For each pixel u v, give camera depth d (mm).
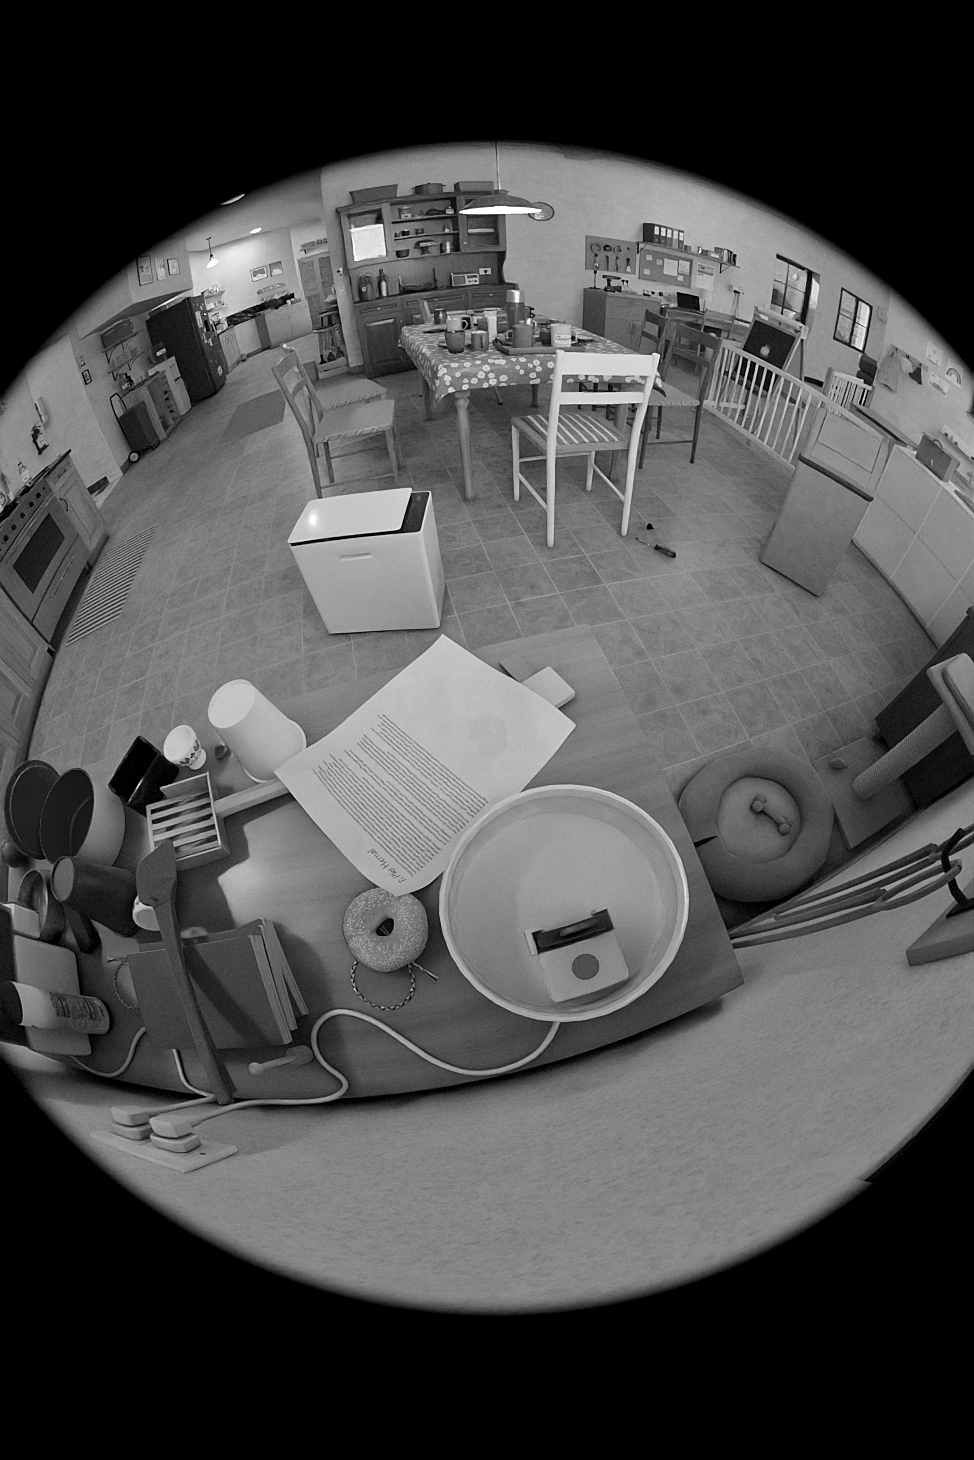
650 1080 259
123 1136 138
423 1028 372
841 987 249
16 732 1383
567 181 1781
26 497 1343
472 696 555
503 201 953
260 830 477
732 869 1067
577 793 413
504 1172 164
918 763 1136
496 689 554
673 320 3602
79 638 1846
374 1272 62
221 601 1844
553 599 1725
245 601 1826
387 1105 349
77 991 337
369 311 2785
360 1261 70
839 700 1460
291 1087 331
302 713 554
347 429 1745
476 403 2853
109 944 392
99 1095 239
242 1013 321
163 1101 298
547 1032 367
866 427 1495
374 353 3208
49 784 434
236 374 4907
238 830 477
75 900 321
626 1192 112
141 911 398
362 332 2965
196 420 3681
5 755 1274
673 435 2557
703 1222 68
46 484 1526
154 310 2601
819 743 1375
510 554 1869
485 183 1695
